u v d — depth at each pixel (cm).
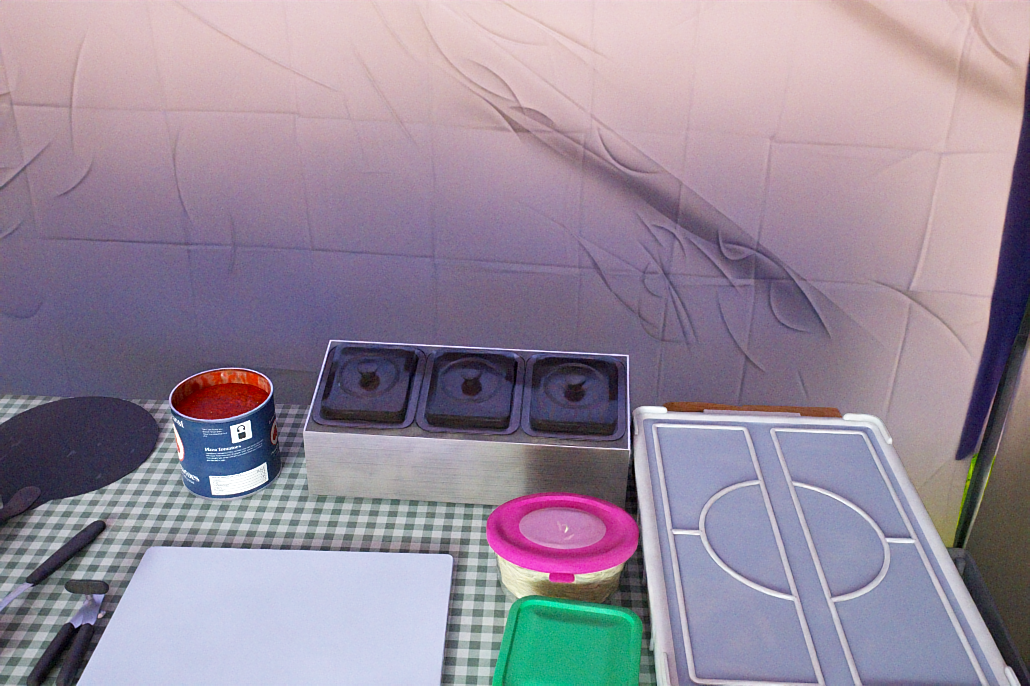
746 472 149.5
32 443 168.7
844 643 118.9
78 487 159.4
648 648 132.0
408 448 153.0
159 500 157.3
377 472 155.6
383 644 130.1
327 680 124.6
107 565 143.9
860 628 121.7
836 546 135.0
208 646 129.1
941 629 121.8
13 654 128.8
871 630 121.4
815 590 127.4
